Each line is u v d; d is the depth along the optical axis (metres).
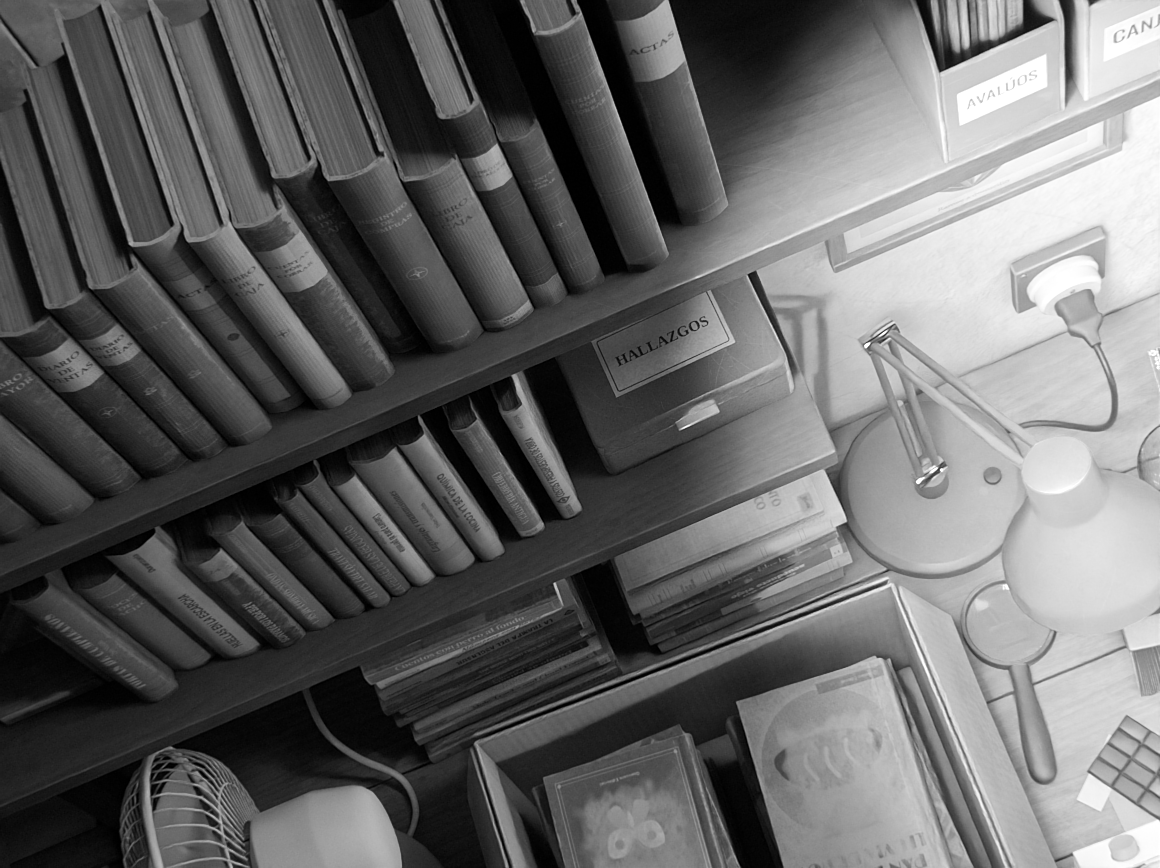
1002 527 2.245
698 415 1.751
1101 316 2.148
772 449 1.781
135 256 1.274
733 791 2.217
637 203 1.386
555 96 1.519
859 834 2.000
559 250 1.409
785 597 2.263
